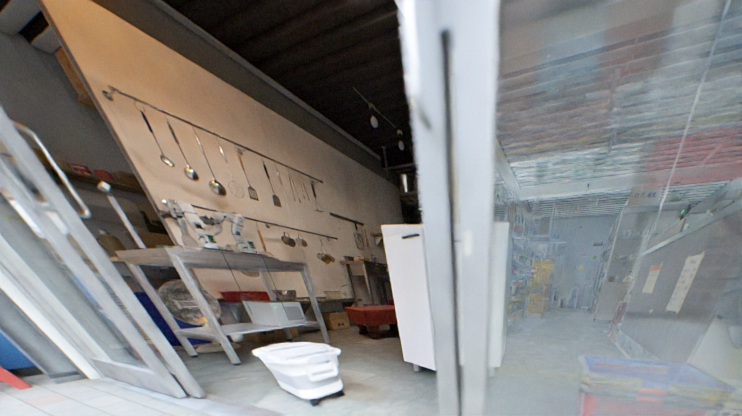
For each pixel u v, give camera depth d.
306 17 2.031
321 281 3.073
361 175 3.325
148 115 1.686
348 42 2.207
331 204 3.010
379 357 1.959
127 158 1.666
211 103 1.944
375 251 3.803
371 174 3.472
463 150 0.314
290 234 2.646
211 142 1.983
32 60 2.307
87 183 2.671
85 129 2.605
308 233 2.819
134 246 3.028
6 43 2.196
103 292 0.926
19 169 0.746
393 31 2.141
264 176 2.344
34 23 2.142
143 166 1.705
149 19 1.915
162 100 1.728
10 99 2.252
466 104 0.292
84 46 1.441
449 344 0.514
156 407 1.098
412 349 1.417
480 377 0.484
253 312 2.003
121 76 1.567
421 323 1.259
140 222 2.893
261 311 1.960
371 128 3.389
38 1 1.327
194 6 1.968
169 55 1.720
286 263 1.847
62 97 2.465
